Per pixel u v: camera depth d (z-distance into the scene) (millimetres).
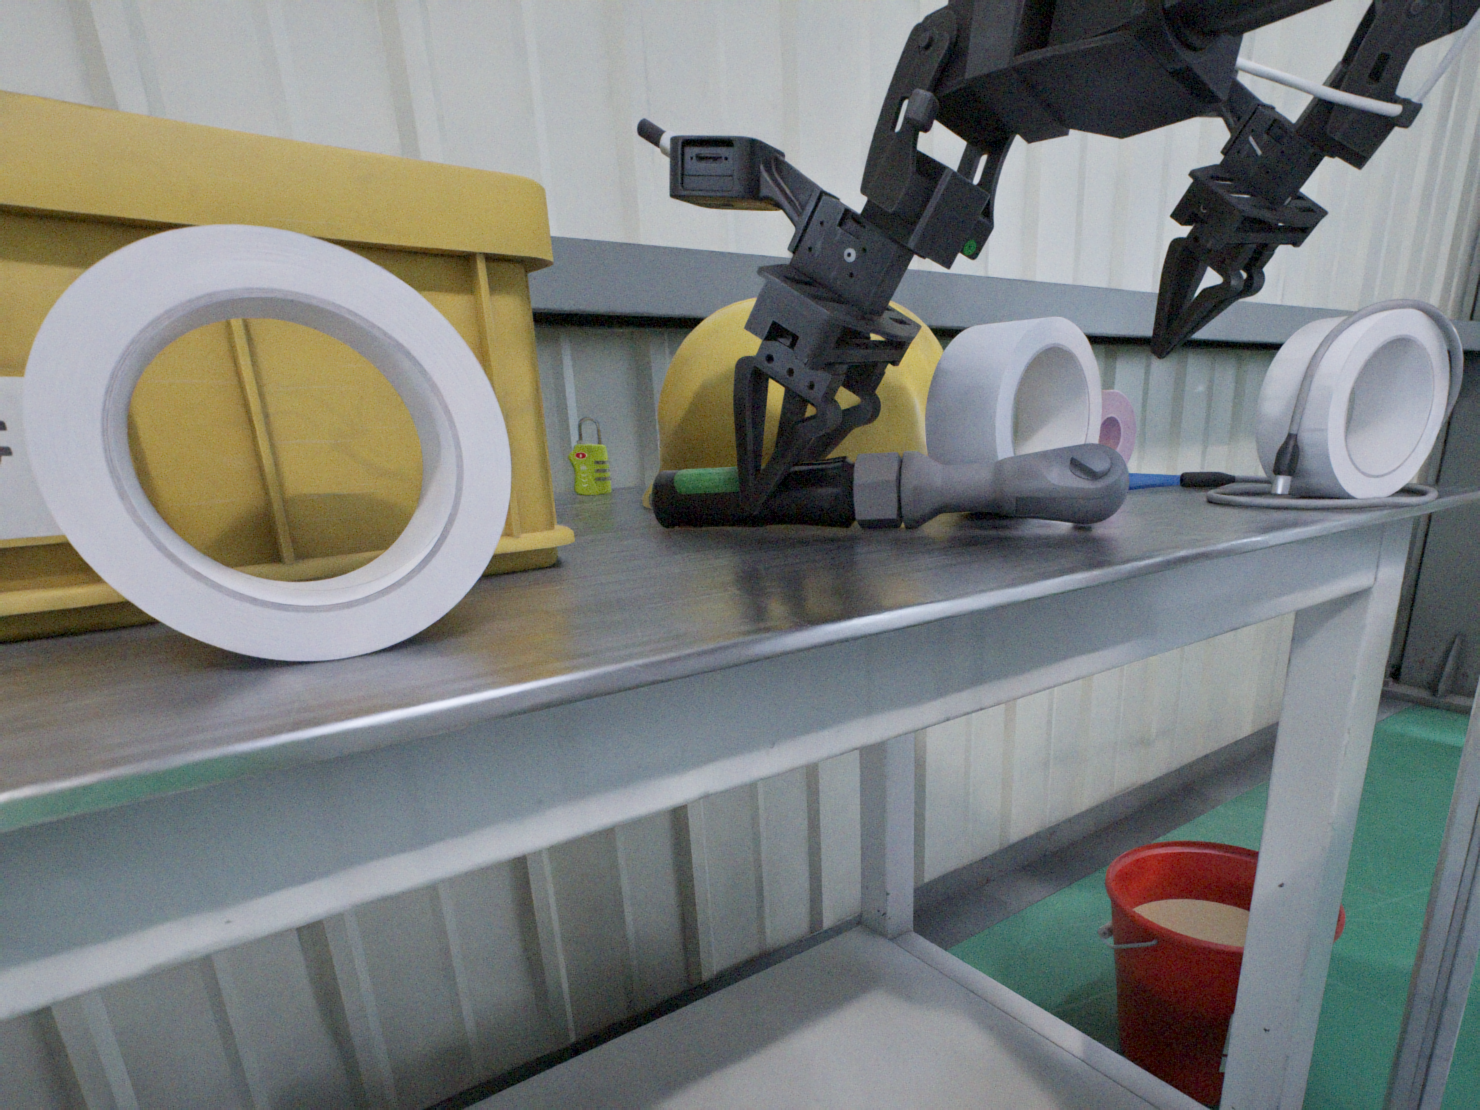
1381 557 595
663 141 429
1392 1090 886
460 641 259
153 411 286
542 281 777
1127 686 1820
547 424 974
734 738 300
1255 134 548
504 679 219
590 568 381
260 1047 950
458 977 1068
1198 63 324
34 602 272
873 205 405
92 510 207
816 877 1391
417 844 243
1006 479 444
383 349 242
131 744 182
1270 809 694
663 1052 950
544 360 955
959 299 1074
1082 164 1375
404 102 814
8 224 256
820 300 400
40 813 163
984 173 405
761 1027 984
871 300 417
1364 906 1538
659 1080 909
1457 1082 1139
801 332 374
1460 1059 1178
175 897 210
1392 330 503
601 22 908
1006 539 425
